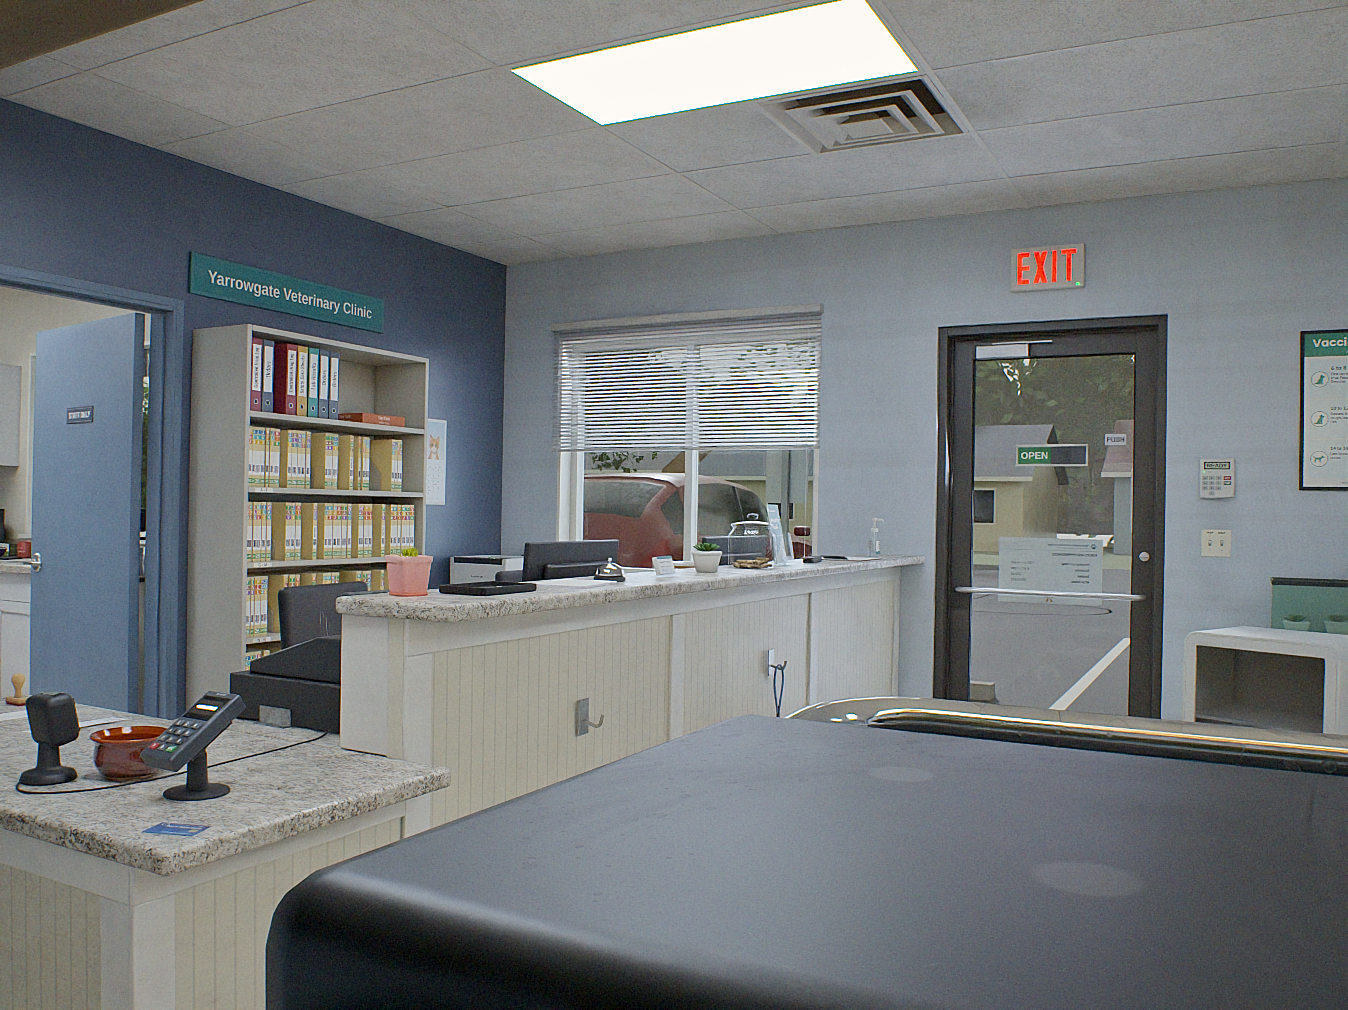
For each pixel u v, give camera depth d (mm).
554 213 5175
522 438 6230
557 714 2665
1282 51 3167
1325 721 3415
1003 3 2937
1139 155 4149
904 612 5173
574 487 6179
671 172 4508
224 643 4314
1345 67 3258
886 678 5050
